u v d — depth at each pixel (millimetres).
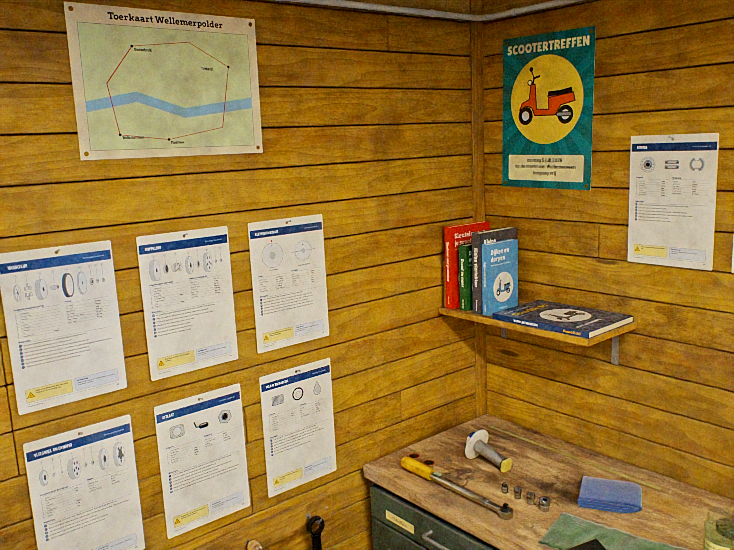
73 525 1463
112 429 1493
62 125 1366
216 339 1625
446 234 2018
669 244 1722
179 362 1572
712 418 1712
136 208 1478
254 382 1715
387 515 1898
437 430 2160
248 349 1694
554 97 1917
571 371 2013
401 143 1930
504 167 2086
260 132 1643
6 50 1289
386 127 1890
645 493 1729
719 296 1654
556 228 1980
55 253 1385
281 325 1736
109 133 1422
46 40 1330
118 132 1433
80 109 1381
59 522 1443
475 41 2059
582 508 1673
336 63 1761
